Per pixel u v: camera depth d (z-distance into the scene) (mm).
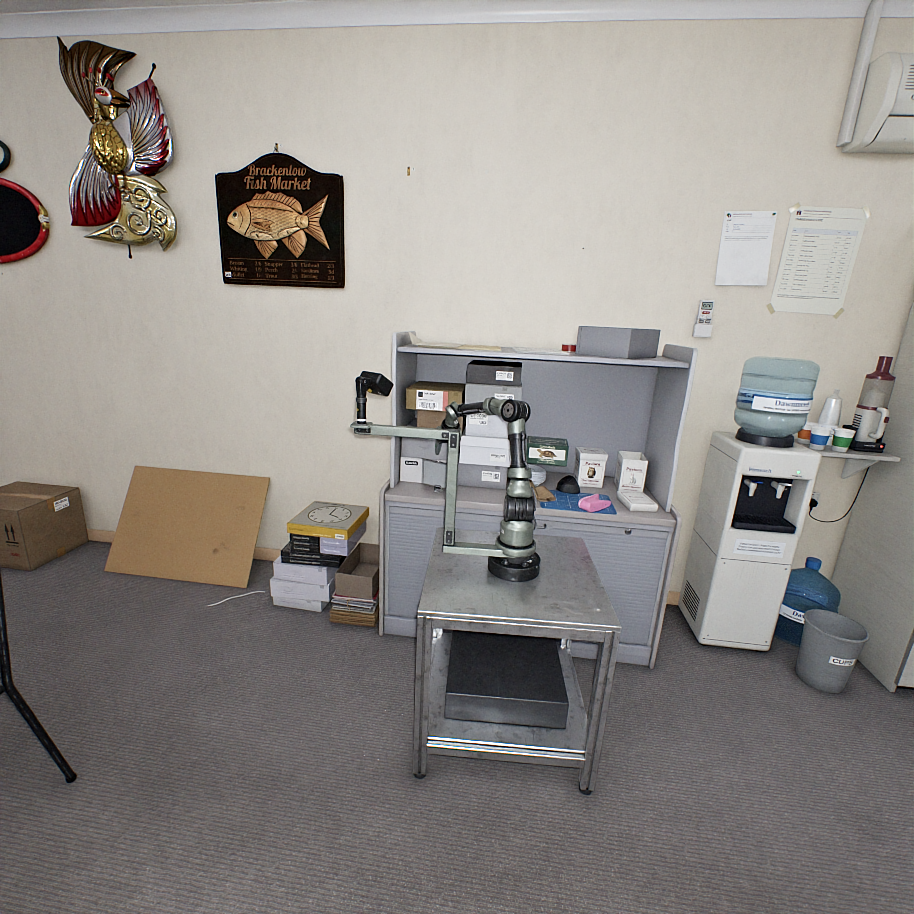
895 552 2006
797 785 1546
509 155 2085
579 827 1389
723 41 1878
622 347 1861
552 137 2045
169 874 1223
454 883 1236
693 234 2074
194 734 1632
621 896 1223
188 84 2174
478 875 1256
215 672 1916
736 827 1407
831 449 2064
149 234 2320
